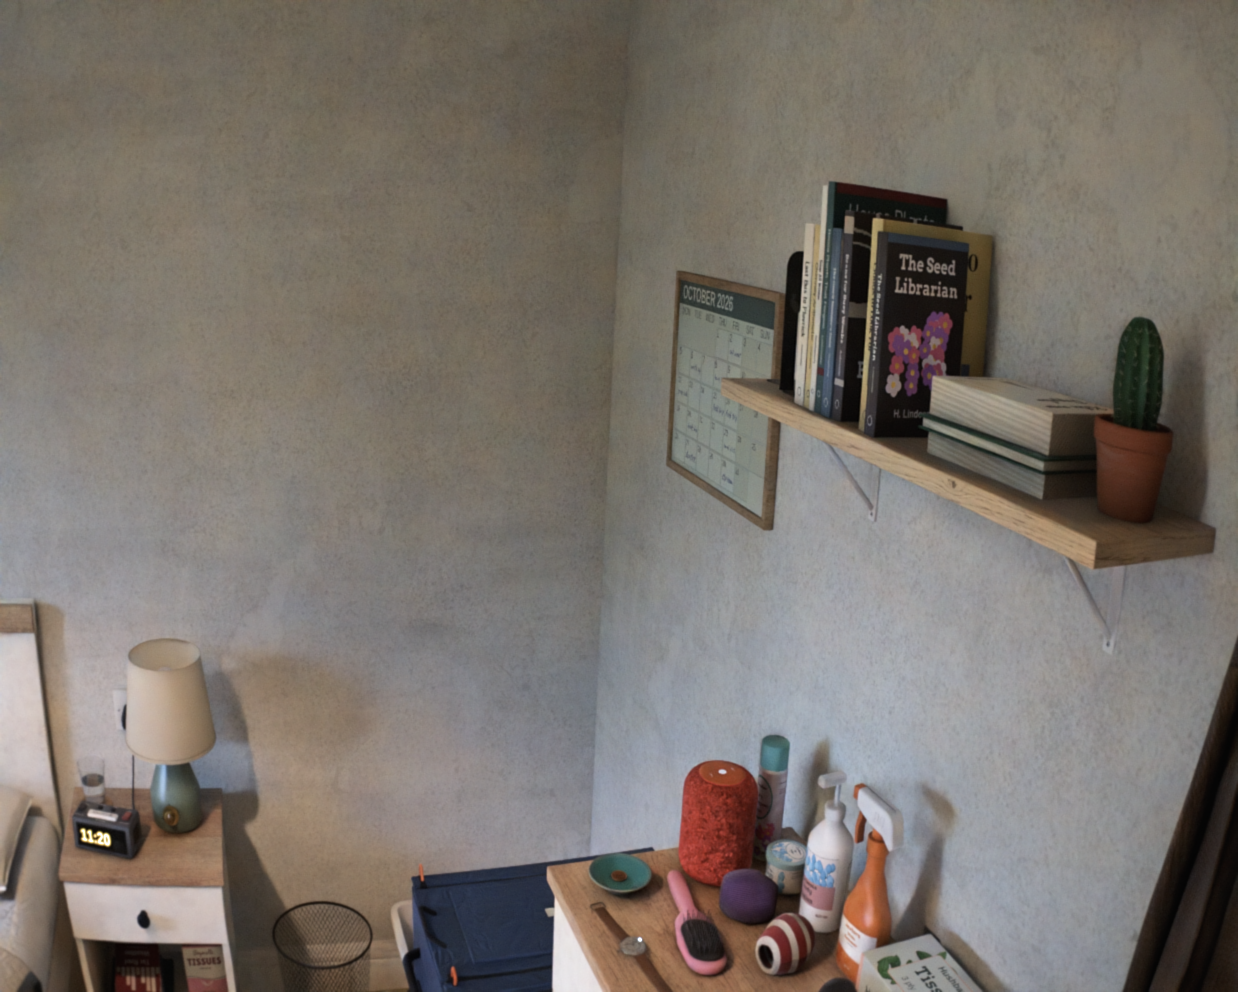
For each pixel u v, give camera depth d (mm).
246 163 2252
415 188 2407
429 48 2360
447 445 2539
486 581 2633
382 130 2355
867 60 1554
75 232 2122
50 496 2194
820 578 1723
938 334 1245
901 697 1501
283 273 2328
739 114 1974
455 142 2422
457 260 2472
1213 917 768
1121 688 1077
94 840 2036
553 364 2602
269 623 2448
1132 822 1045
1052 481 1003
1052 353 1193
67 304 2143
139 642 2332
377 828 2634
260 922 2556
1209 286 944
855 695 1620
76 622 2263
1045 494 1001
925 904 1426
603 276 2610
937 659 1419
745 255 1964
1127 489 931
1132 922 1028
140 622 2326
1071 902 1134
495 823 2753
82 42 2045
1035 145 1204
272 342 2345
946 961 1285
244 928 2541
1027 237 1229
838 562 1670
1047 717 1199
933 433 1165
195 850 2150
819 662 1725
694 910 1491
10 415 2124
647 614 2450
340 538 2480
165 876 2032
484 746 2705
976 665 1337
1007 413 1049
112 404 2223
